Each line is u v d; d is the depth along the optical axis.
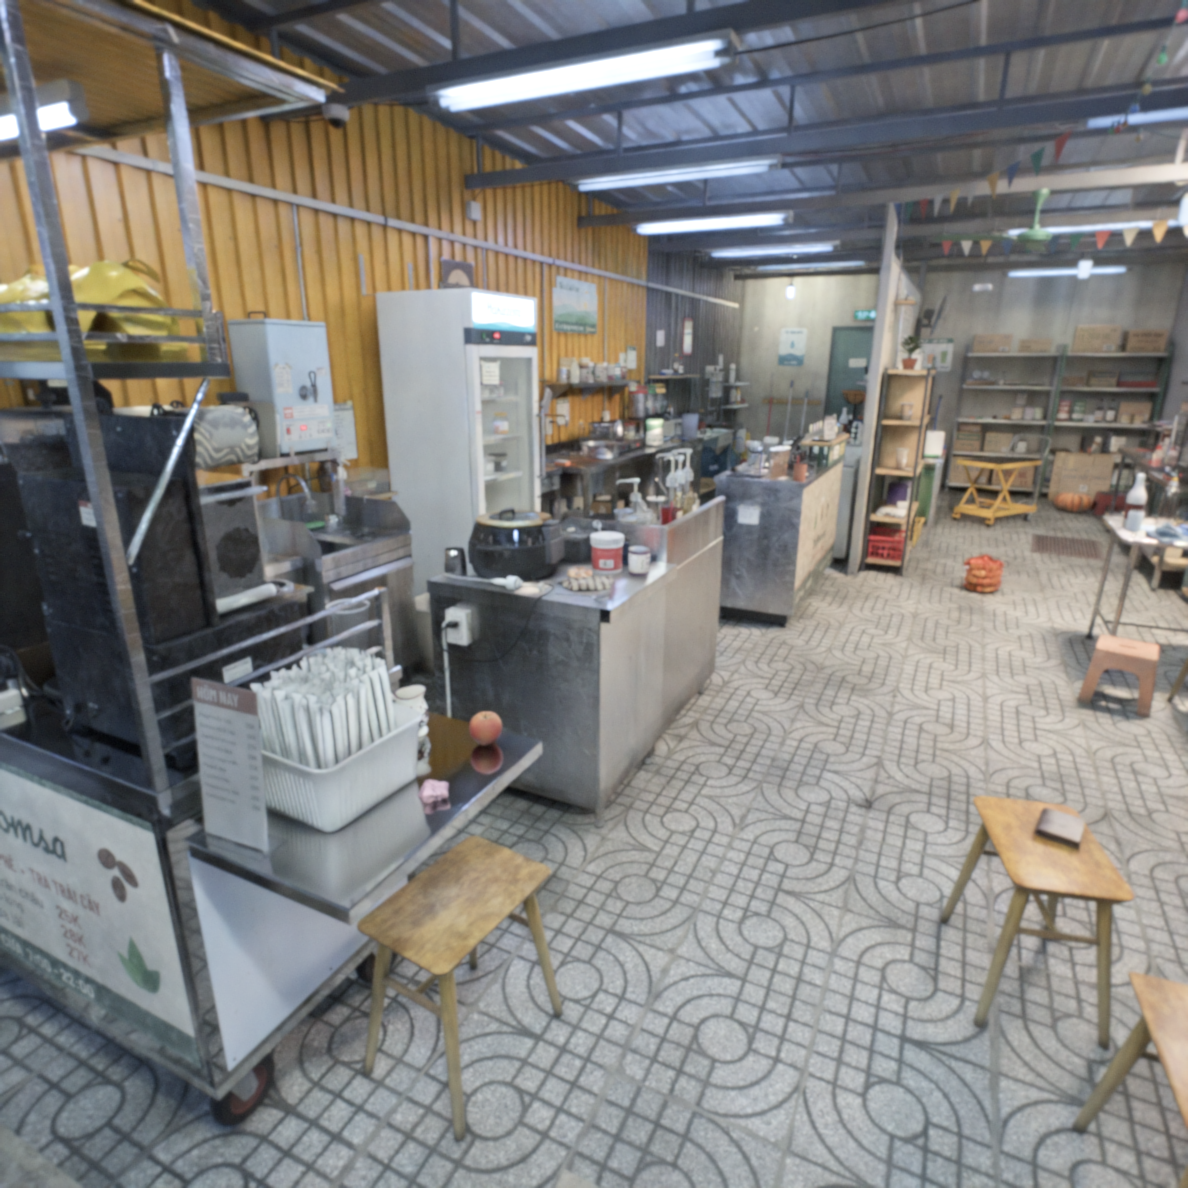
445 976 1.495
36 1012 1.873
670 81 3.880
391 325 3.862
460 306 3.651
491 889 1.689
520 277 5.361
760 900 2.276
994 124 3.417
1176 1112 1.638
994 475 9.208
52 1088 1.679
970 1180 1.500
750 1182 1.494
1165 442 5.911
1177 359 8.032
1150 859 2.474
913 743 3.220
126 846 1.332
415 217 4.310
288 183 3.537
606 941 2.112
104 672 1.348
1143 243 6.843
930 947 2.097
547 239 5.656
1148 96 3.162
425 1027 1.837
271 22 3.189
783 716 3.459
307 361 3.420
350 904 1.115
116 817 1.319
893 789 2.872
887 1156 1.544
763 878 2.373
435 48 3.529
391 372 3.943
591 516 3.654
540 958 1.800
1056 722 3.415
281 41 3.454
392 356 3.912
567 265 5.892
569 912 2.223
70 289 1.015
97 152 2.737
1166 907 2.256
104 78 1.268
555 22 3.252
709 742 3.219
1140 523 3.869
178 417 1.246
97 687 1.373
